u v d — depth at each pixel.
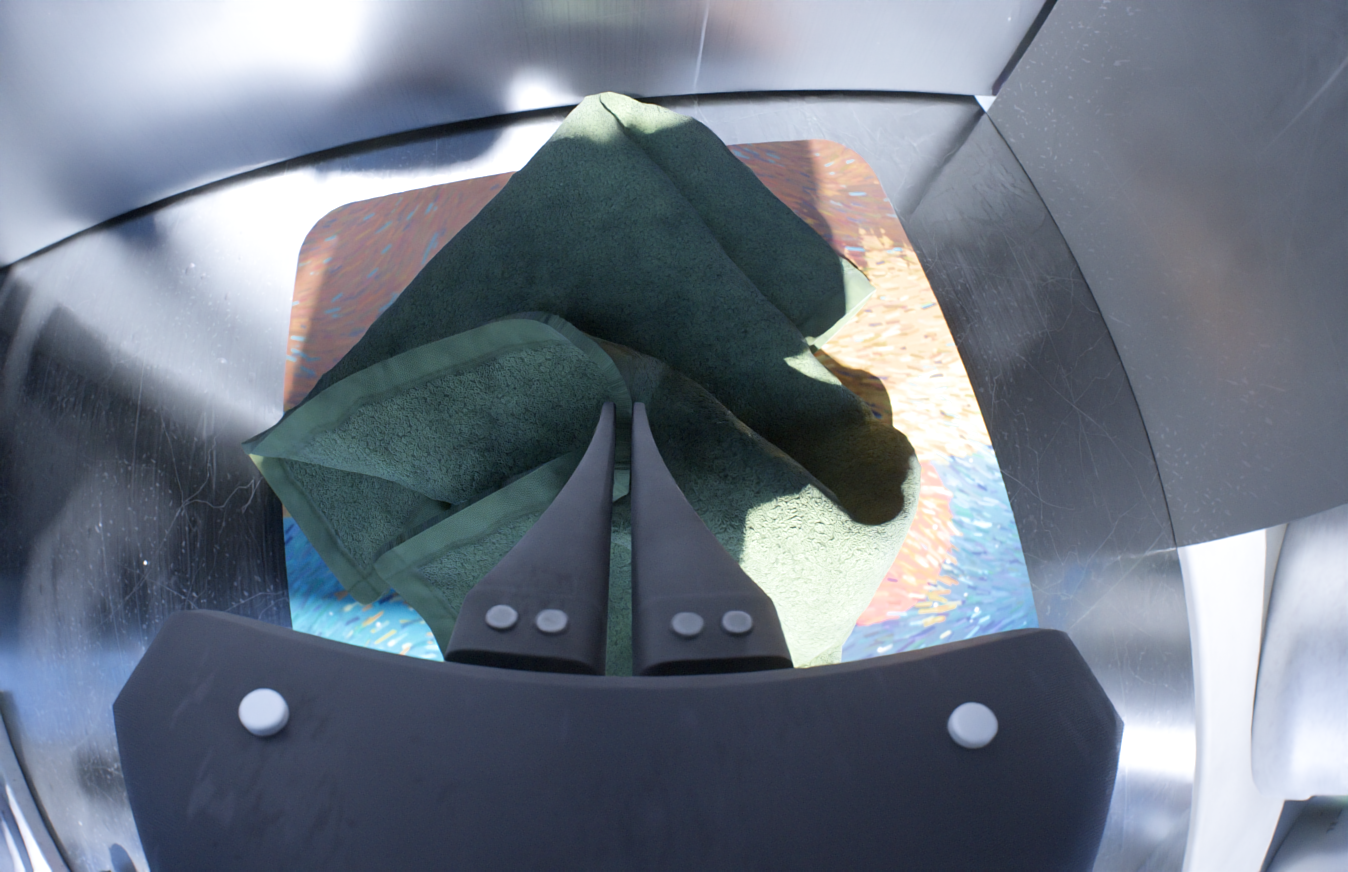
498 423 0.154
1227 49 0.114
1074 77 0.214
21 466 0.144
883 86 0.281
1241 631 0.136
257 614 0.144
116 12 0.121
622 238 0.197
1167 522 0.174
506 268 0.193
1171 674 0.135
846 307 0.204
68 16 0.106
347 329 0.199
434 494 0.147
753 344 0.185
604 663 0.065
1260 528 0.115
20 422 0.154
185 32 0.148
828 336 0.206
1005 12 0.229
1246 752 0.090
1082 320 0.226
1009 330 0.220
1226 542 0.165
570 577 0.071
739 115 0.269
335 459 0.147
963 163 0.269
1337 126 0.068
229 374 0.187
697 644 0.059
